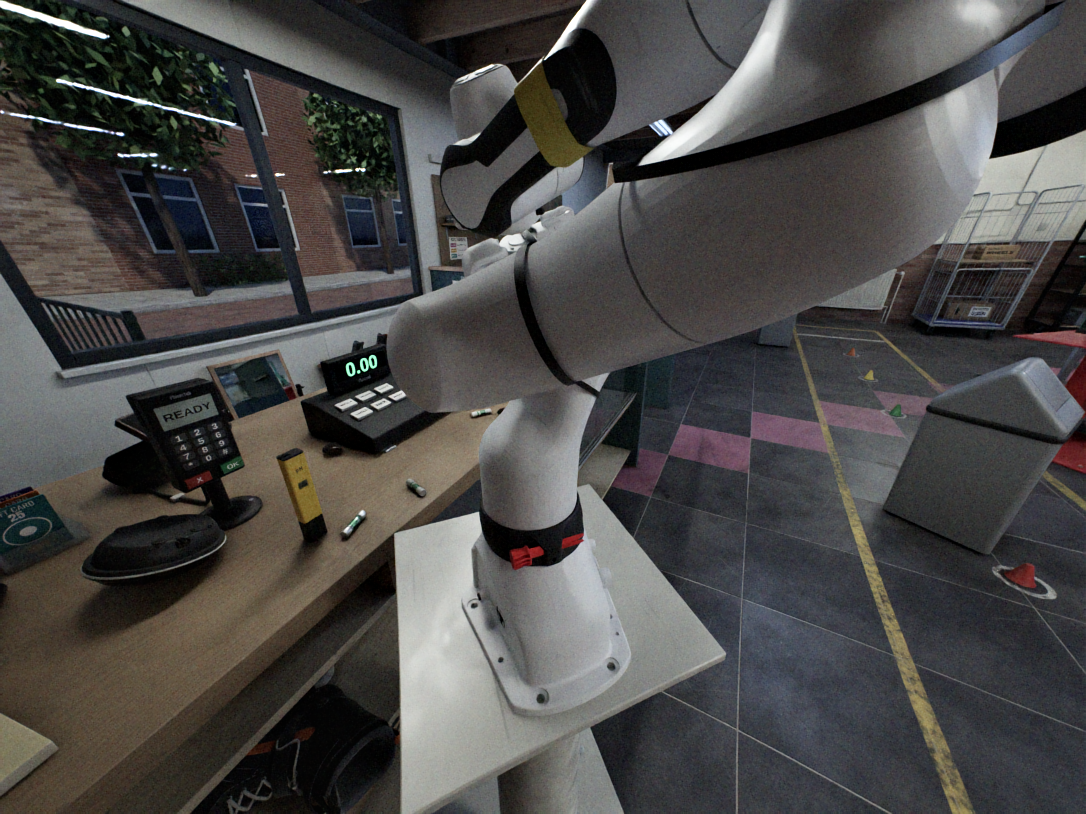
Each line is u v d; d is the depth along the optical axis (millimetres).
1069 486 2357
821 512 2103
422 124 3483
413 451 864
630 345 231
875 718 1248
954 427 1810
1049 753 1204
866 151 125
